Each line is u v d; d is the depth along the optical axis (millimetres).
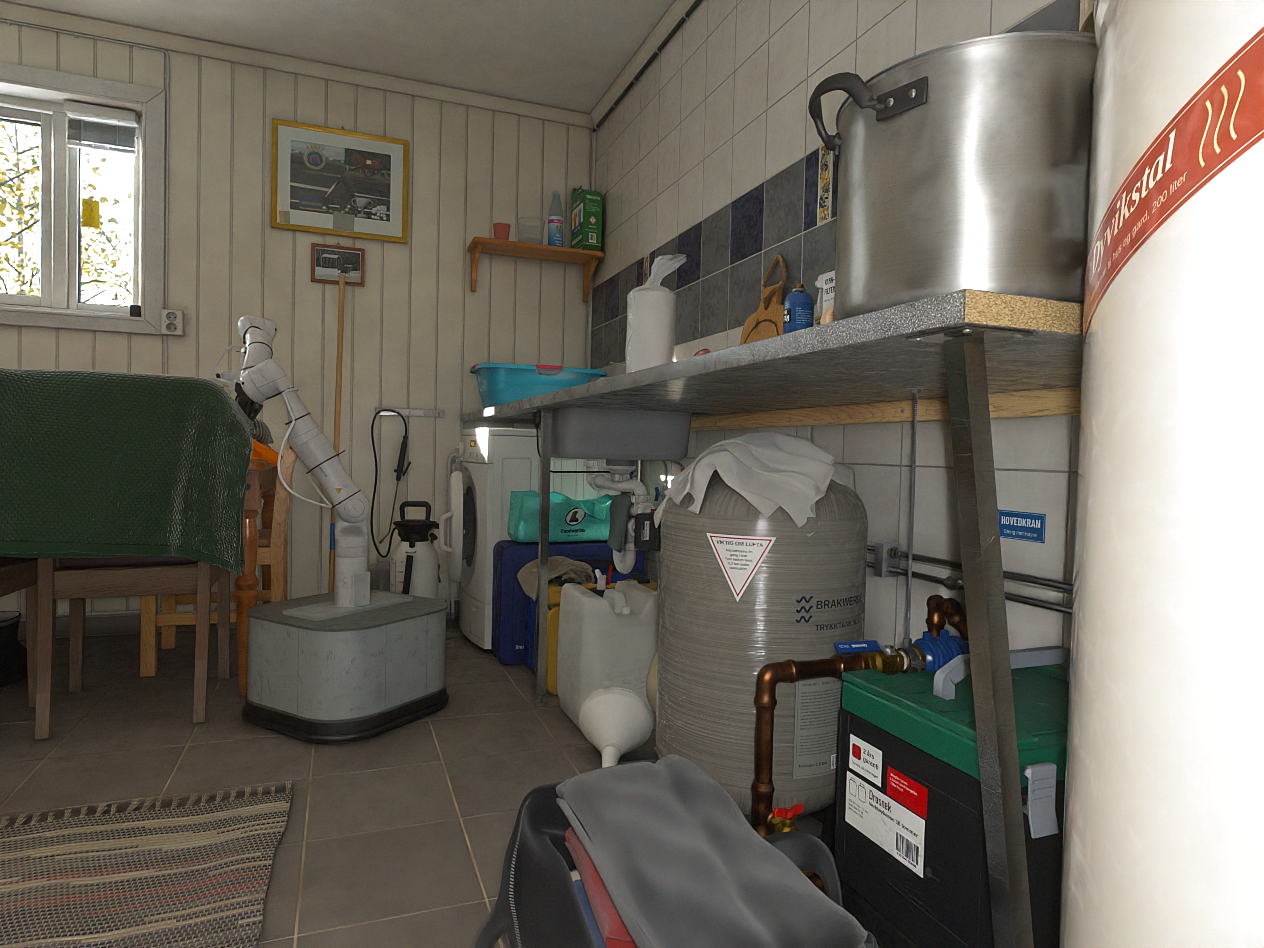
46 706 1929
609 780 1115
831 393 1442
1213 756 401
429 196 3353
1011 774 729
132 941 1150
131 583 2027
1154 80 456
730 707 1315
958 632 1455
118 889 1283
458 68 3167
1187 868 416
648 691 1948
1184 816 418
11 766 1764
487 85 3309
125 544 1935
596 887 1004
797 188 1994
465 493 3174
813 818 1606
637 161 3089
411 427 3359
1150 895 441
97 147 2957
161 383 1960
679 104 2707
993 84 700
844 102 830
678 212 2702
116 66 2920
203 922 1195
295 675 1972
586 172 3607
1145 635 451
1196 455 415
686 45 2657
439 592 3427
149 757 1833
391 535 3075
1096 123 549
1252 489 384
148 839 1446
